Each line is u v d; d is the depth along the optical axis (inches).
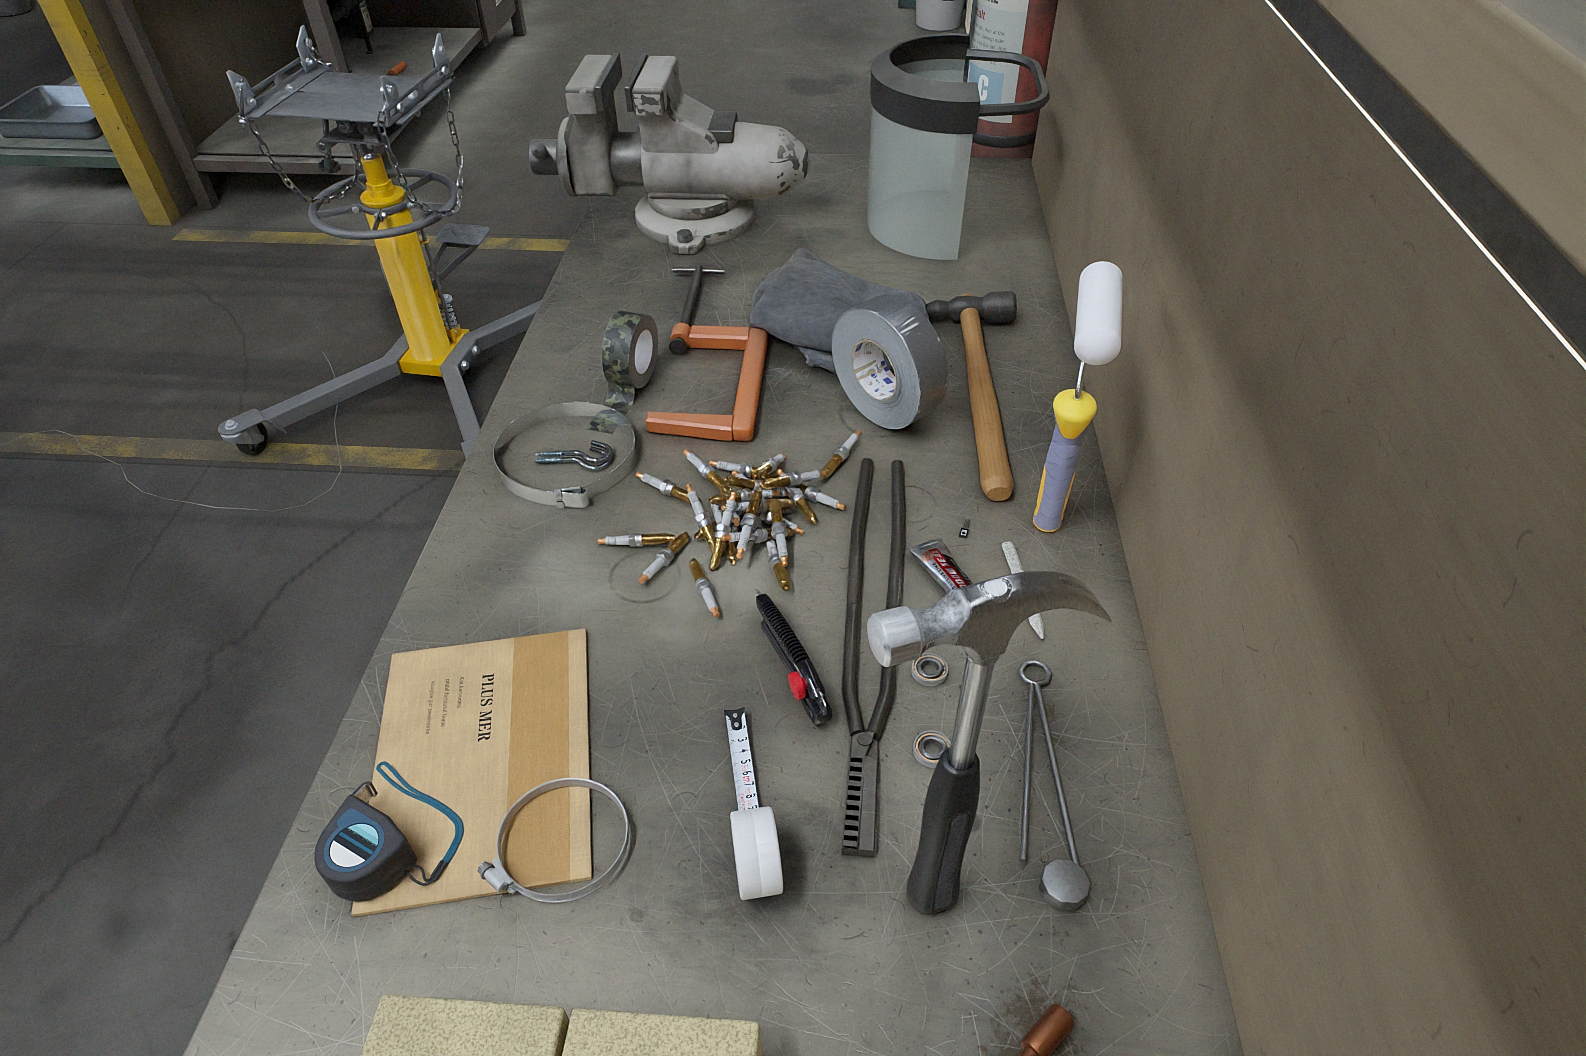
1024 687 32.95
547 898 27.40
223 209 133.75
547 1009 23.30
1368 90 7.67
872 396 42.25
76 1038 57.96
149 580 84.39
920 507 39.31
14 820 68.18
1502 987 15.36
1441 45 5.84
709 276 52.33
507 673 33.34
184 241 127.41
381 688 33.17
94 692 75.96
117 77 119.88
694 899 27.80
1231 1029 25.20
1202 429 29.57
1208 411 29.14
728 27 185.08
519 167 142.33
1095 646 34.17
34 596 83.18
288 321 113.50
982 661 19.87
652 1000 25.85
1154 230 35.29
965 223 56.29
